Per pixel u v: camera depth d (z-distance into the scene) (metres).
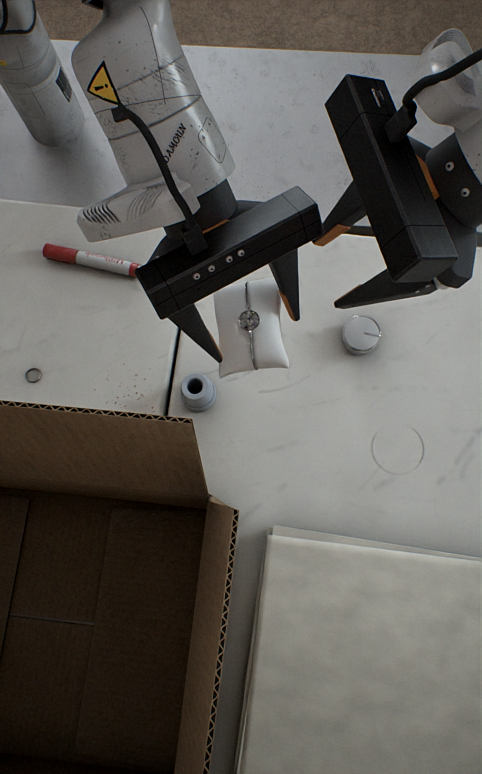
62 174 1.051
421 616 0.757
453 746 0.724
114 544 0.806
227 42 1.859
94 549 0.810
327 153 1.047
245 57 1.094
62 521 0.819
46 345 0.879
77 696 0.769
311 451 0.835
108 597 0.791
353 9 1.874
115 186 1.043
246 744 0.730
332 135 1.055
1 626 0.787
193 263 0.417
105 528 0.815
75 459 0.475
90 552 0.809
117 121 0.415
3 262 0.910
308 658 0.750
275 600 0.766
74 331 0.882
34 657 0.781
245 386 0.858
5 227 0.922
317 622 0.759
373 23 1.861
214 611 0.401
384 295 0.439
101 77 0.400
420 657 0.747
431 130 1.052
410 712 0.733
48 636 0.786
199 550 0.801
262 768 0.724
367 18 1.865
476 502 0.814
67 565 0.806
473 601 0.759
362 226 1.016
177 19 1.882
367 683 0.742
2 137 1.070
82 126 1.068
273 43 1.854
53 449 0.461
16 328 0.886
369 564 0.773
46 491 0.811
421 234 0.351
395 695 0.738
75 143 1.064
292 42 1.853
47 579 0.803
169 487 0.511
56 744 0.758
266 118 1.065
